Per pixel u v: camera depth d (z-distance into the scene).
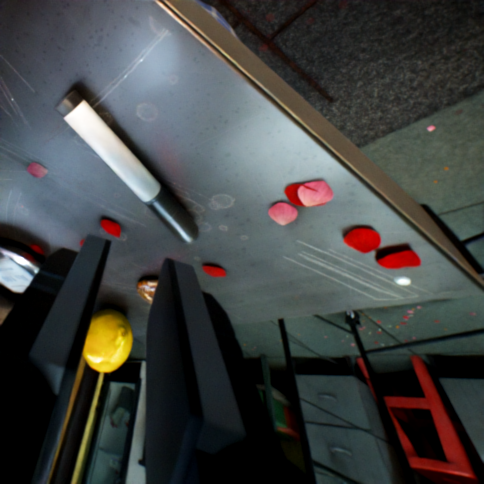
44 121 0.180
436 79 0.776
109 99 0.153
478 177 0.893
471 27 0.691
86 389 1.217
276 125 0.131
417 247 0.146
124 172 0.160
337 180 0.138
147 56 0.132
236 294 0.228
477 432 1.231
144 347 2.905
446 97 0.793
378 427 1.521
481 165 0.870
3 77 0.169
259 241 0.182
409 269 0.156
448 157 0.887
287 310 0.219
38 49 0.149
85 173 0.198
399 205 0.144
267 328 1.880
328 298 0.194
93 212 0.224
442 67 0.756
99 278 0.050
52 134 0.185
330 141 0.140
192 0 0.163
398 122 0.871
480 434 1.222
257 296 0.220
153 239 0.220
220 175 0.160
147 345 0.061
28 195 0.240
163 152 0.163
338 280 0.180
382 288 0.172
